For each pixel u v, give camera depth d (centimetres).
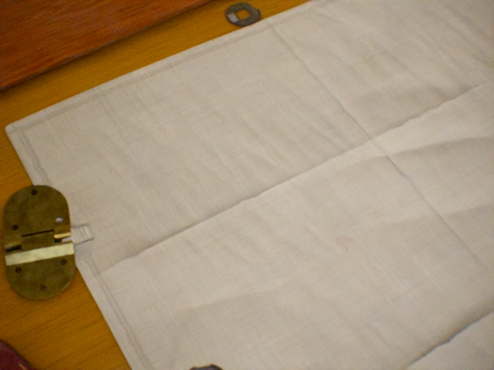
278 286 37.7
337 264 38.4
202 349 35.7
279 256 38.7
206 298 37.3
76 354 35.5
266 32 48.6
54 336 36.1
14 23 47.9
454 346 35.6
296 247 39.0
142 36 48.4
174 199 40.8
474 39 48.4
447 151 42.9
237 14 49.7
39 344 35.8
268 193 41.1
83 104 44.8
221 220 40.0
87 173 41.8
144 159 42.4
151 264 38.4
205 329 36.3
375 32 48.7
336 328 36.3
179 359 35.4
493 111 44.7
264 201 40.7
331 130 43.7
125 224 39.8
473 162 42.4
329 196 41.0
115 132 43.6
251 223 39.9
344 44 48.0
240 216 40.1
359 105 44.9
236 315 36.7
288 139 43.3
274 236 39.4
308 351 35.6
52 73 46.5
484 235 39.5
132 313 36.8
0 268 38.3
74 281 37.9
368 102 45.0
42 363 35.3
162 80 46.0
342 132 43.6
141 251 38.9
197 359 35.4
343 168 42.1
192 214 40.2
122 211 40.3
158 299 37.2
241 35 48.4
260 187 41.3
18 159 42.5
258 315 36.7
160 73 46.4
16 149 42.8
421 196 40.9
